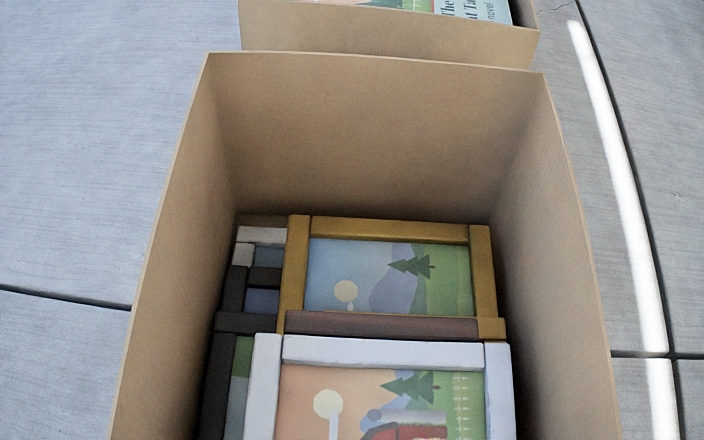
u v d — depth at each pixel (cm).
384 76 47.0
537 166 46.5
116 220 64.9
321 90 48.8
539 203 45.7
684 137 75.9
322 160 56.5
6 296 58.6
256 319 51.6
